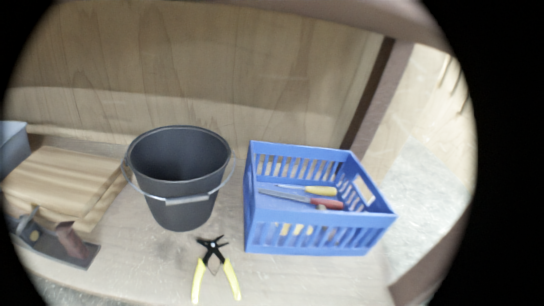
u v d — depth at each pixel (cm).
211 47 64.4
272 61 66.0
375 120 64.7
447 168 140.4
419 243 81.5
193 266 45.0
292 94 71.8
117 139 85.1
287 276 45.4
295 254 49.6
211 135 54.9
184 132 56.3
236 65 67.2
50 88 72.8
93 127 82.3
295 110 75.1
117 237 47.9
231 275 43.2
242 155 87.2
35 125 82.5
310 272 46.6
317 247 48.0
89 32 61.8
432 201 106.2
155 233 50.4
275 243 46.9
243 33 61.7
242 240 51.9
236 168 75.5
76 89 73.1
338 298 41.9
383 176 90.5
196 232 52.2
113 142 86.1
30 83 71.3
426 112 168.4
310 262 48.7
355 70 66.0
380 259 52.5
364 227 44.0
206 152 57.6
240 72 68.4
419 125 176.1
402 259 74.7
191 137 57.0
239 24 60.3
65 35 61.9
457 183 124.8
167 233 50.9
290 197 63.7
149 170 53.6
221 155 53.1
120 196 58.4
